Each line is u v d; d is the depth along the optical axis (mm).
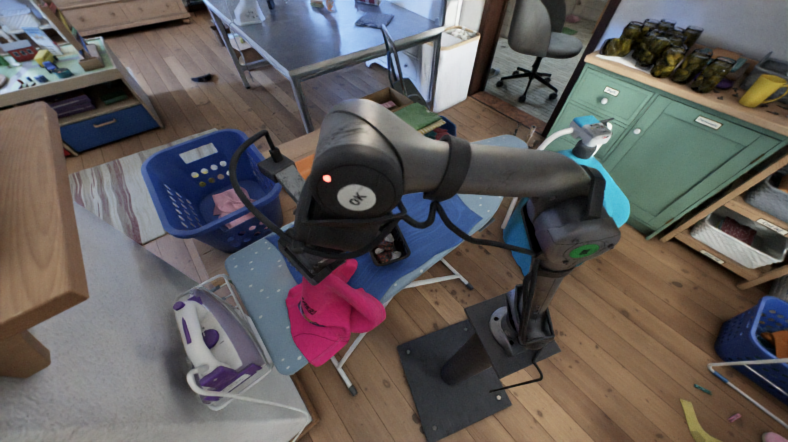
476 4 2420
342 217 201
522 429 1234
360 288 655
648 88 1468
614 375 1375
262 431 791
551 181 204
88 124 2190
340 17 2088
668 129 1496
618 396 1320
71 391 336
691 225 1801
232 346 528
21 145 320
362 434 1211
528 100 2967
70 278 226
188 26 3996
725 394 1337
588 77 1649
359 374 1351
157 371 494
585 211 242
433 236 764
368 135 169
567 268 309
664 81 1402
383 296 658
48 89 1935
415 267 705
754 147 1289
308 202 204
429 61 2471
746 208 1465
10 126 341
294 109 2755
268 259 711
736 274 1736
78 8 3342
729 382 1352
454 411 1258
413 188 201
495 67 3426
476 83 2915
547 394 1319
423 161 186
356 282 676
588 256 265
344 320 573
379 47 1812
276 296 652
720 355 1429
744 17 1407
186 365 586
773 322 1426
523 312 382
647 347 1459
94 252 540
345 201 180
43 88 1918
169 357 550
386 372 1359
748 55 1458
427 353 1404
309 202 204
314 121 2637
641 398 1318
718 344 1445
